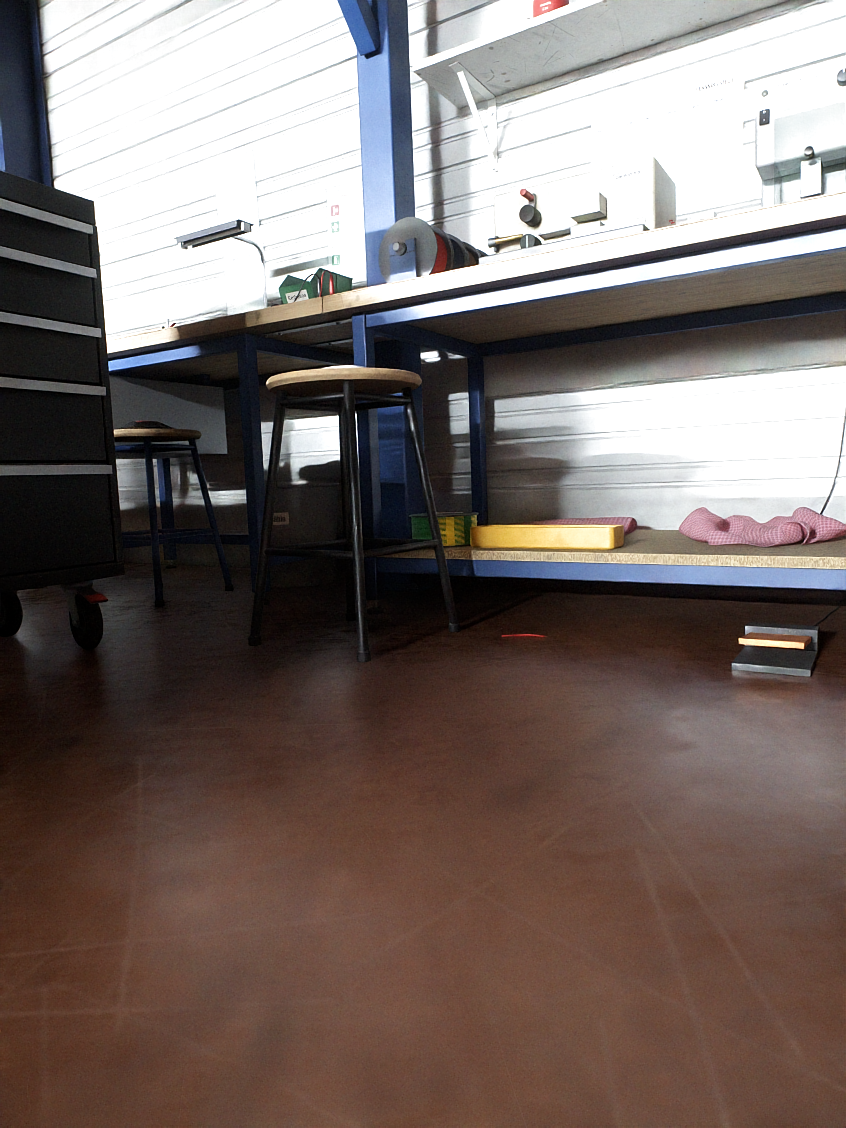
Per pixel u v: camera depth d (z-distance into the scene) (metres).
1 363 1.437
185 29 3.021
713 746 0.933
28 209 1.444
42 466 1.480
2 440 1.442
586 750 0.936
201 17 2.970
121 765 0.945
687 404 2.183
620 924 0.574
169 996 0.512
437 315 1.772
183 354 2.221
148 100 3.169
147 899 0.634
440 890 0.631
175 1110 0.418
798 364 2.024
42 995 0.518
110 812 0.808
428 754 0.943
